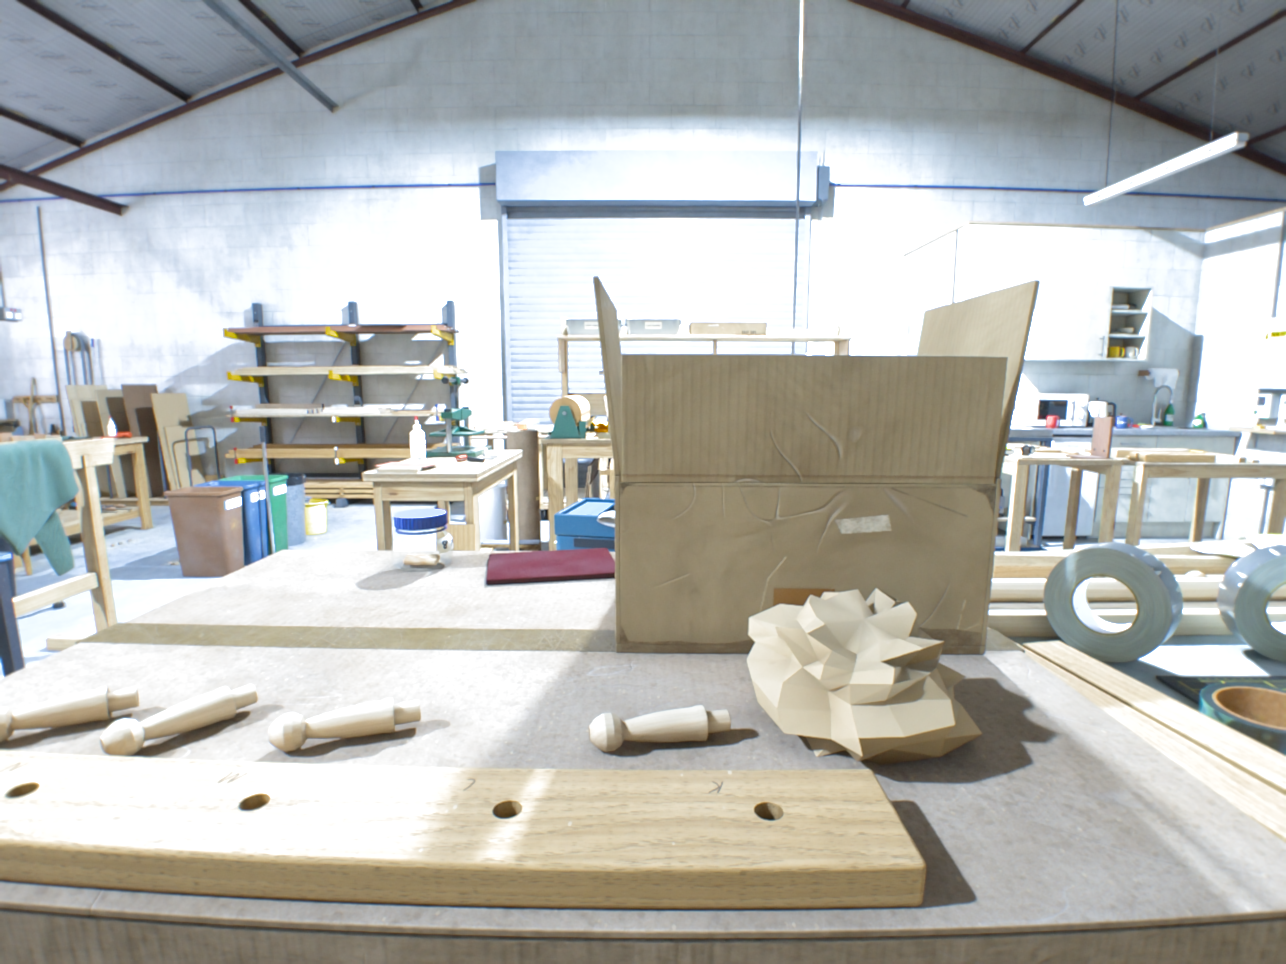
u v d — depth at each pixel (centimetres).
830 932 24.9
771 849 26.5
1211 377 519.3
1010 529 346.6
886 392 47.6
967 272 529.2
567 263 661.8
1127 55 577.4
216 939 25.3
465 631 56.3
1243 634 74.9
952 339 59.5
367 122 642.2
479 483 288.4
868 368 47.3
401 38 628.5
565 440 375.0
